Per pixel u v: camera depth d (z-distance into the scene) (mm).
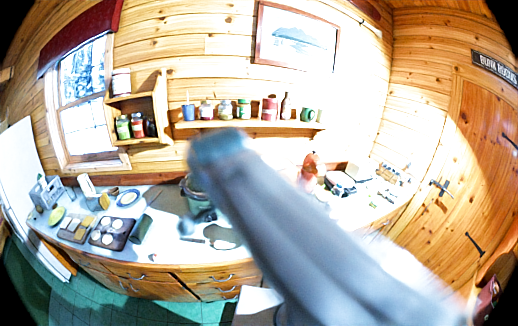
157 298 672
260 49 681
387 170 1149
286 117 841
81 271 563
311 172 892
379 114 1139
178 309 752
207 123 668
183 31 545
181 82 680
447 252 402
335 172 1046
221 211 79
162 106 631
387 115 1092
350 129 1127
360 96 995
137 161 804
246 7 554
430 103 638
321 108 909
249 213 62
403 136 953
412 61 679
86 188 586
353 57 822
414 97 775
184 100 735
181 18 502
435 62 465
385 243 1076
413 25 485
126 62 517
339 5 600
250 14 581
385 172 1172
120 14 331
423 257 622
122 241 457
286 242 57
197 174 129
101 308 393
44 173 445
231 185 77
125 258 406
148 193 813
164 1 409
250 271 613
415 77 708
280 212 64
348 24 685
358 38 748
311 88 880
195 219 188
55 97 368
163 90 623
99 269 399
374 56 841
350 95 973
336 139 1139
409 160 907
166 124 698
